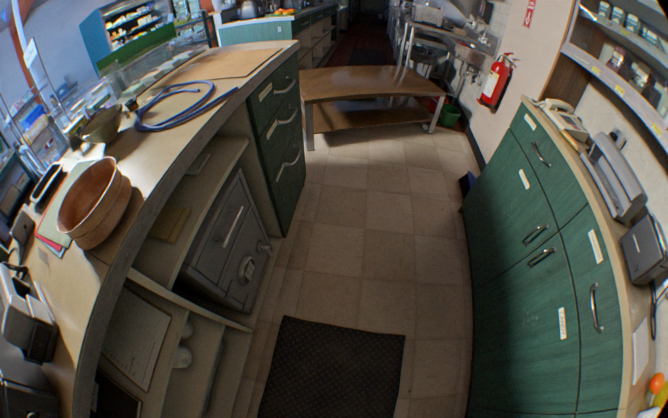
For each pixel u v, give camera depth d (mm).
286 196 1067
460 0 1249
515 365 494
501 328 664
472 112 1799
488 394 554
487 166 1025
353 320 1013
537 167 617
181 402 455
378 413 727
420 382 806
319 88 1473
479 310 871
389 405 747
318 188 1500
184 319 433
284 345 932
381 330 978
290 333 968
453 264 1168
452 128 1998
